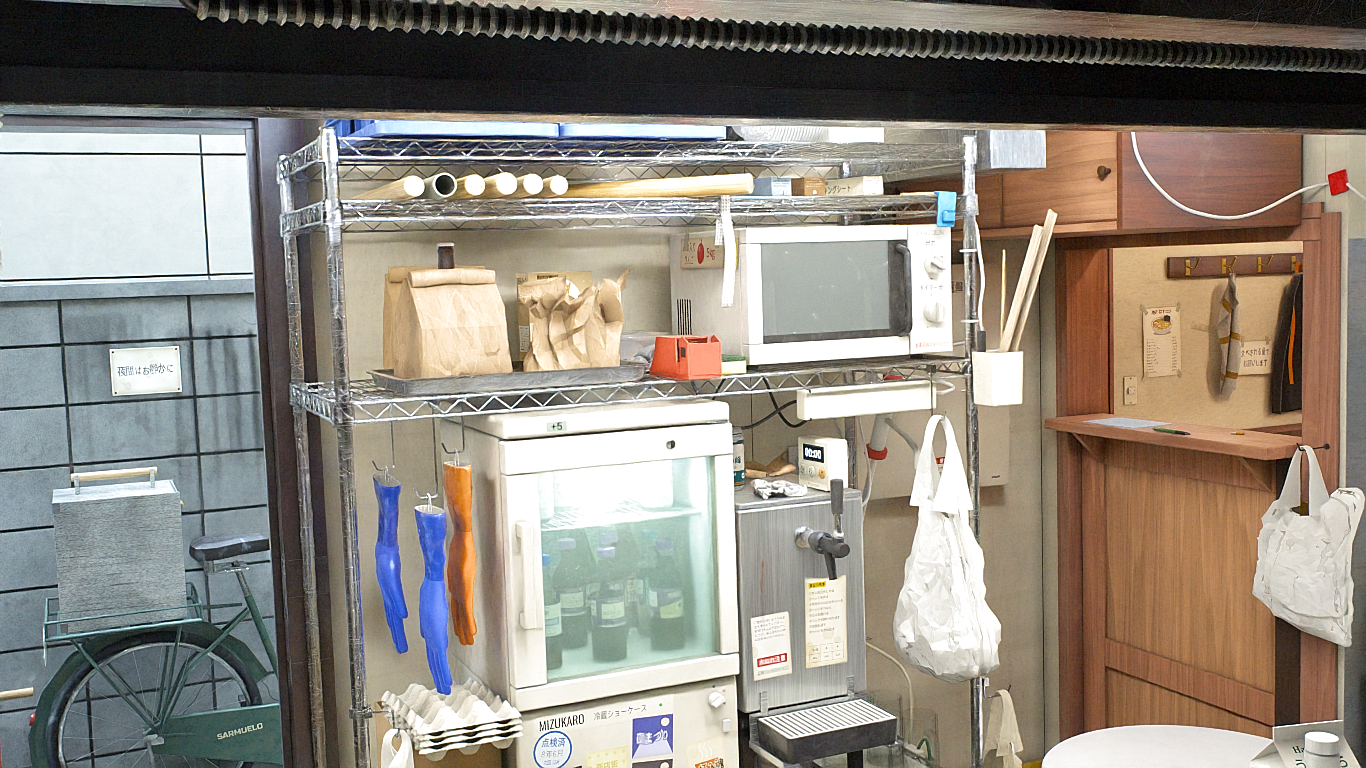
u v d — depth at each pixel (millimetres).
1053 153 3051
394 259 2733
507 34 713
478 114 1157
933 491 2674
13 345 4378
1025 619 3976
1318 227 3021
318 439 2646
